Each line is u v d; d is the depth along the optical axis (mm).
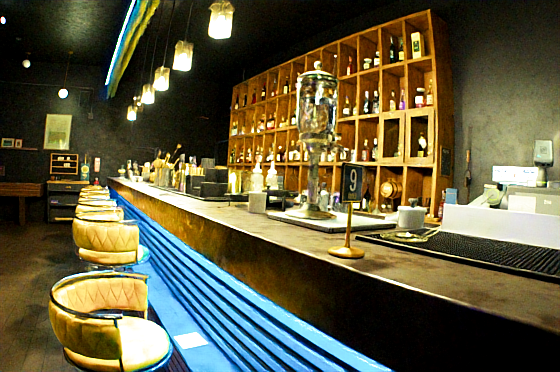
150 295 1829
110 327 715
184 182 1800
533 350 224
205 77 7419
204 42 5257
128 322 1010
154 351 862
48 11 3526
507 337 246
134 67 5692
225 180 1604
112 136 6577
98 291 1030
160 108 7135
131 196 2234
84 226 1281
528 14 2112
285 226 827
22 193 5046
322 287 495
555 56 1970
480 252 519
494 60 2437
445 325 312
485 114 2585
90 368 727
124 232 1327
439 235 717
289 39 5039
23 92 5304
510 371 238
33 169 5610
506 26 2283
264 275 642
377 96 3595
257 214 1058
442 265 464
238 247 741
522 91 2232
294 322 841
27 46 4604
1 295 2149
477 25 2536
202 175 1651
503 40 2328
